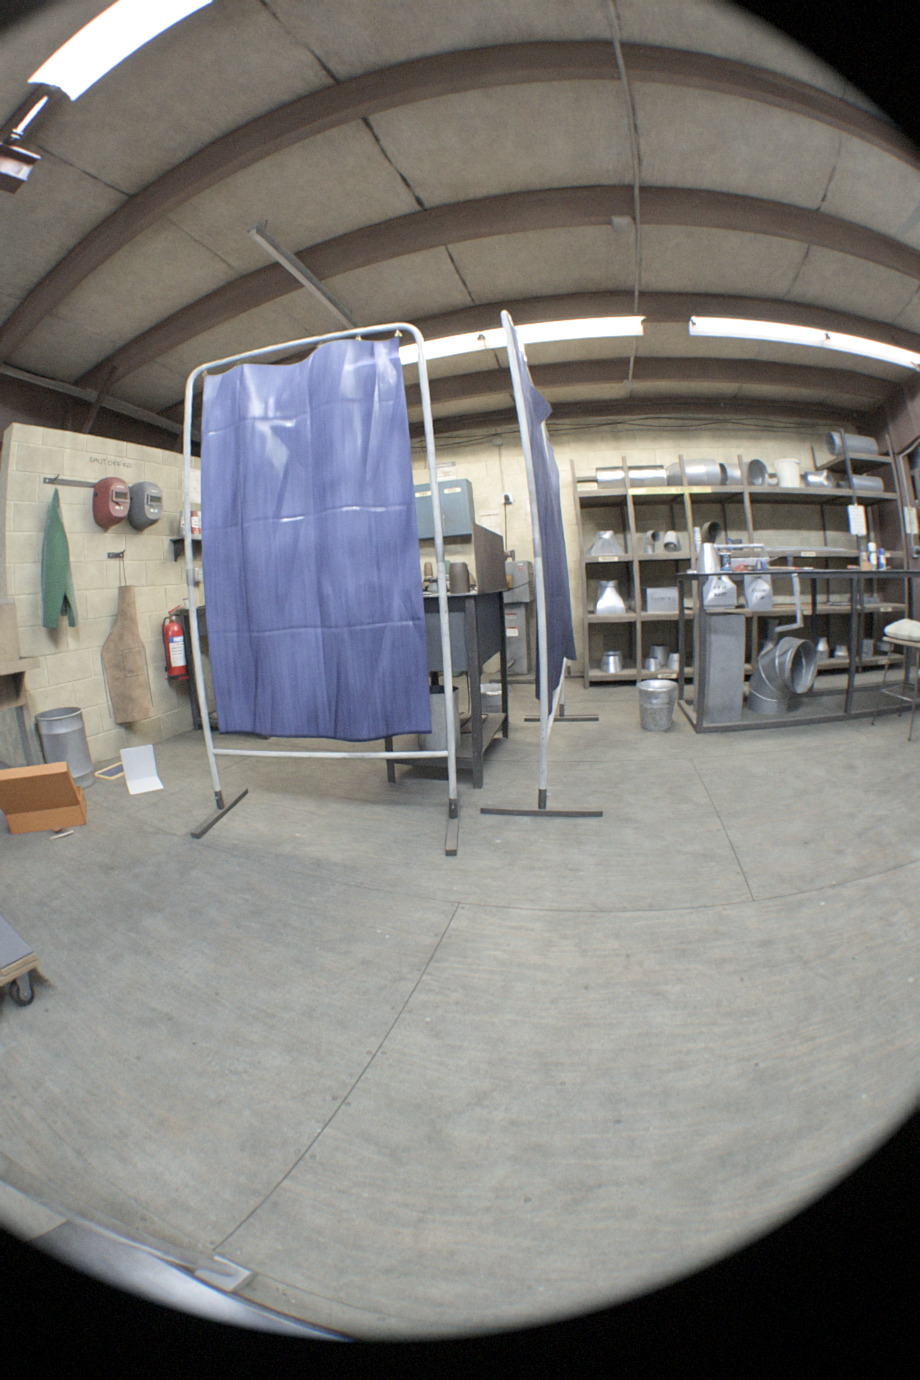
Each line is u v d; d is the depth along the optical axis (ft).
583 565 11.967
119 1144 1.054
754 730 7.049
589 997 2.503
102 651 8.680
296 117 3.494
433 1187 1.069
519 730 9.435
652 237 5.492
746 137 2.163
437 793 6.807
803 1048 1.103
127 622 8.914
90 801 6.444
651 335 8.941
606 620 11.884
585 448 13.865
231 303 7.917
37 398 8.980
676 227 5.016
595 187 4.775
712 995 2.063
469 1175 1.135
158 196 4.535
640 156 3.643
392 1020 2.584
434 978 3.032
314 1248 0.573
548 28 1.510
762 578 6.721
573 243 6.265
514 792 6.537
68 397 9.763
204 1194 0.857
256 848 5.350
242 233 5.991
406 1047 2.298
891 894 1.874
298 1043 2.333
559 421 13.790
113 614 9.005
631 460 13.320
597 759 7.309
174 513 10.689
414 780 7.386
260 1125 1.529
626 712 9.664
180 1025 2.353
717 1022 1.782
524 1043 2.192
